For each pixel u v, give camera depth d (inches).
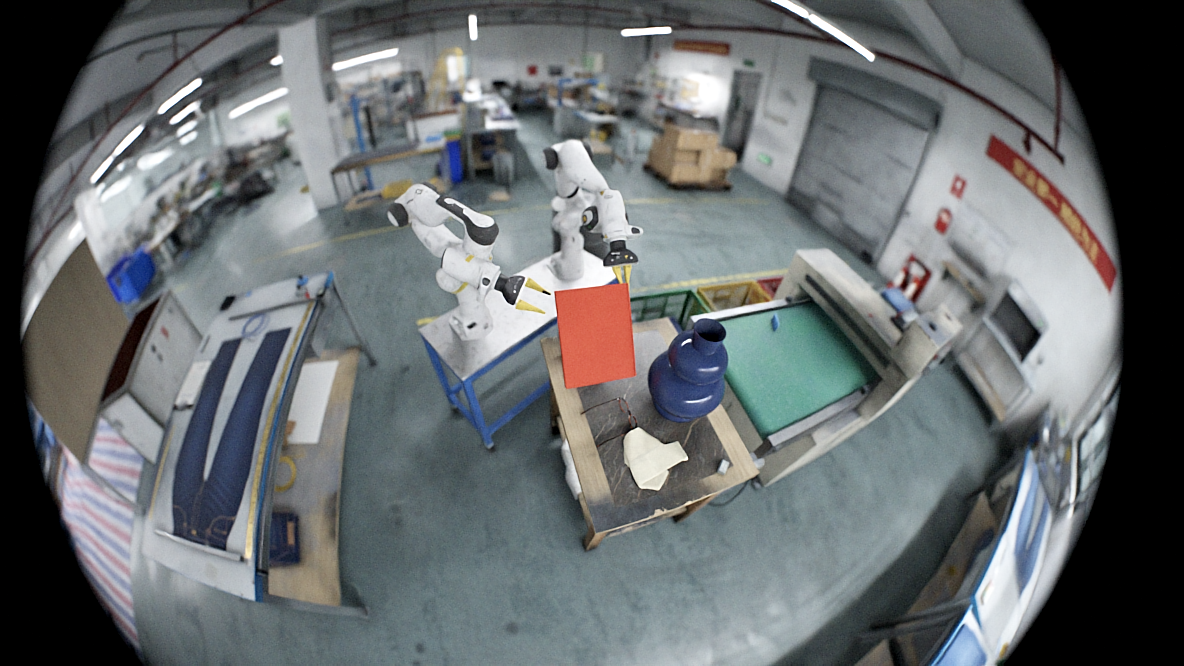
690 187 189.53
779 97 171.84
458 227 142.12
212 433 31.74
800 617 39.60
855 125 125.88
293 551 38.26
